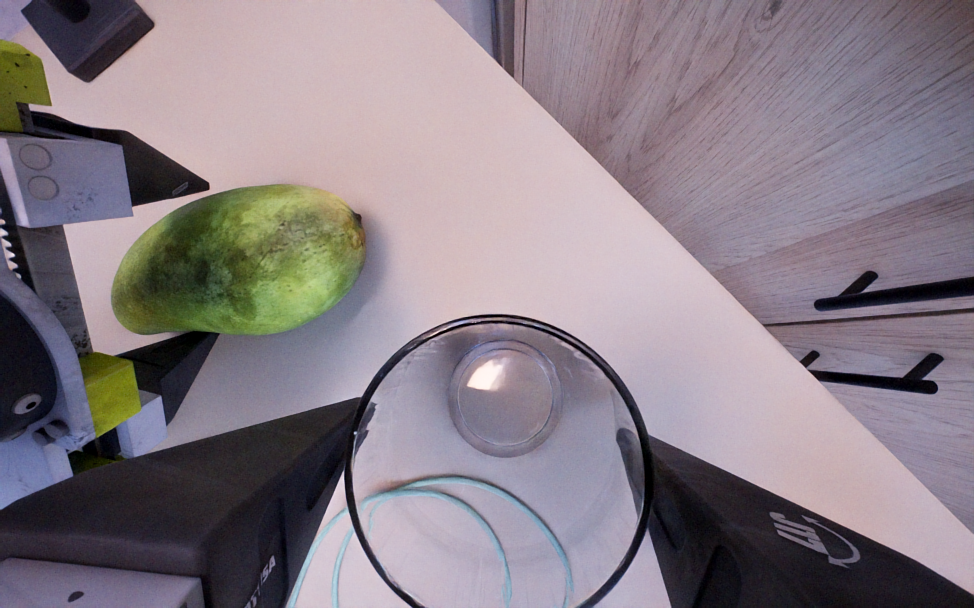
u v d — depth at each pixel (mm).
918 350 330
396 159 220
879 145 246
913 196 251
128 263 177
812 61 244
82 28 230
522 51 506
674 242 204
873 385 342
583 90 458
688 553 66
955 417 348
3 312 95
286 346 213
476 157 217
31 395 99
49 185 100
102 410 119
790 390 192
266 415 210
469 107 220
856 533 60
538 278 207
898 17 199
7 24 1225
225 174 227
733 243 430
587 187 210
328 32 232
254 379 212
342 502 202
